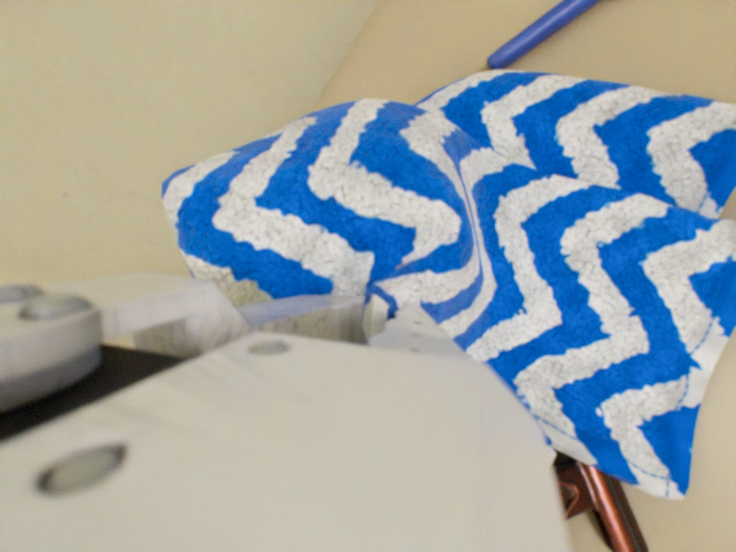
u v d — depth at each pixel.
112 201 0.196
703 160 0.123
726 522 0.123
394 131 0.112
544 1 0.173
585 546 0.138
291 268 0.107
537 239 0.142
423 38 0.199
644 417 0.129
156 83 0.180
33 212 0.174
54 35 0.146
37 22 0.141
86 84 0.161
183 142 0.204
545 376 0.139
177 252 0.241
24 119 0.154
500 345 0.145
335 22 0.227
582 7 0.159
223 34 0.188
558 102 0.139
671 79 0.147
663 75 0.148
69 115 0.163
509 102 0.145
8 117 0.150
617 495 0.132
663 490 0.119
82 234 0.195
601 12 0.162
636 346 0.134
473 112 0.149
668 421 0.128
